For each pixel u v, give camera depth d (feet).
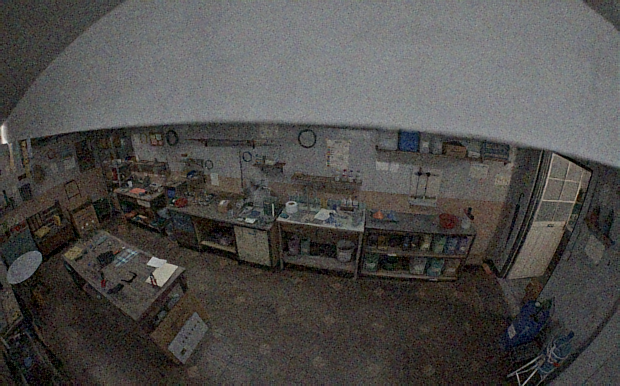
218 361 5.953
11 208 6.134
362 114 0.739
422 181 9.432
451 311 7.556
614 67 0.290
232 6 0.708
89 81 1.023
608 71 0.323
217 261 11.037
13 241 5.507
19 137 2.145
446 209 9.571
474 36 0.550
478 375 4.496
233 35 0.747
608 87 0.350
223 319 7.739
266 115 0.821
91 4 0.648
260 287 9.571
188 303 6.906
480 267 9.683
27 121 1.713
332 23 0.661
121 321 5.930
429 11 0.566
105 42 0.898
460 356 5.486
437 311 7.718
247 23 0.721
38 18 0.439
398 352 6.276
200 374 5.333
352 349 6.635
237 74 0.795
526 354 3.704
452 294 8.431
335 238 11.483
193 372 5.343
